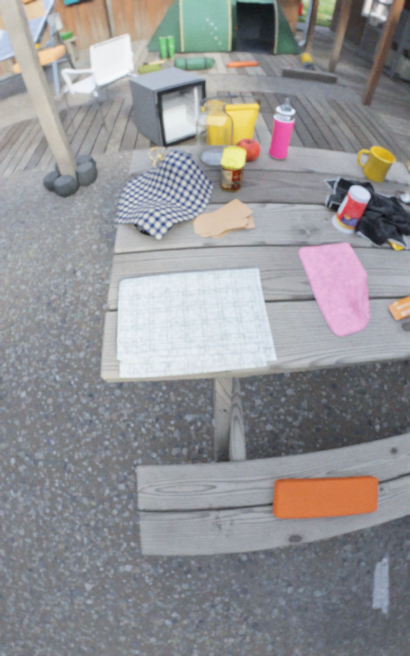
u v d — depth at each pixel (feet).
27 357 4.304
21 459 3.659
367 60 12.457
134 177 2.471
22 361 4.290
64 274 4.965
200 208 2.263
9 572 2.896
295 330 1.843
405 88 10.434
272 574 3.076
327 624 2.671
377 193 2.426
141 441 3.843
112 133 6.982
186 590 2.992
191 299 1.880
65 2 9.034
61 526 3.298
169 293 1.898
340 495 2.099
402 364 4.264
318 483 2.151
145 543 2.089
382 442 2.414
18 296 4.795
